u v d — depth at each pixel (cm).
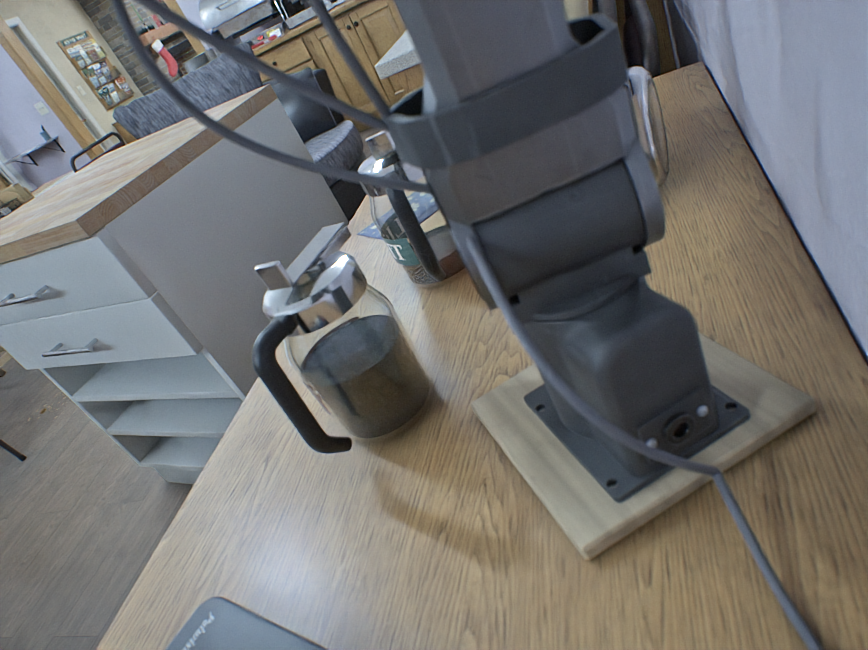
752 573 24.5
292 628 31.8
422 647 28.0
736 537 25.9
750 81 44.5
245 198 143.1
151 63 21.0
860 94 22.7
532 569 28.7
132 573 173.4
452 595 29.4
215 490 44.3
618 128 22.6
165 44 830.8
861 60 21.7
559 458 32.0
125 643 36.0
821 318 33.2
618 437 22.3
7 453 277.5
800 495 26.2
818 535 24.6
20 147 635.0
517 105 21.0
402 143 23.5
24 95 595.0
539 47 20.1
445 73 20.3
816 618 22.4
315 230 162.1
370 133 465.2
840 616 22.1
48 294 135.2
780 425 28.3
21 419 303.3
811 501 25.8
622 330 24.8
